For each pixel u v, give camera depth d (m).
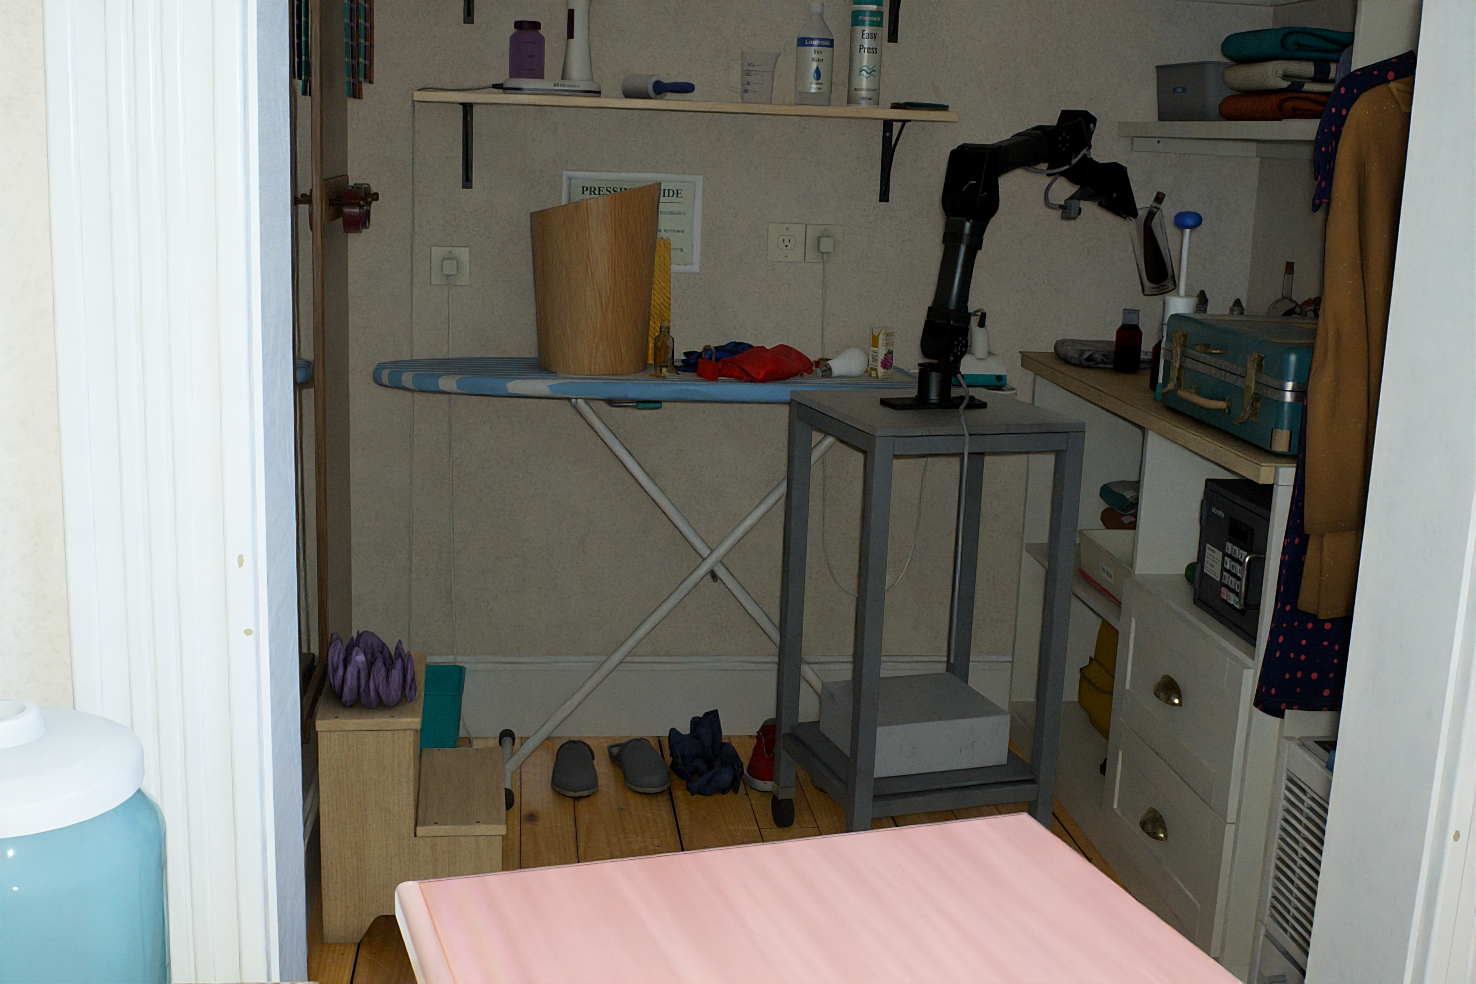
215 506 1.051
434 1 3.383
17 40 0.990
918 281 3.634
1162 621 2.873
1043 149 3.050
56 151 0.987
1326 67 2.914
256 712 1.079
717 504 3.688
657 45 3.456
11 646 1.071
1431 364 1.232
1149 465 3.013
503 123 3.453
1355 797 1.339
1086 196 3.176
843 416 2.889
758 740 3.580
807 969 0.681
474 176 3.469
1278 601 2.435
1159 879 2.866
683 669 3.740
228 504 1.046
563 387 3.165
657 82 3.351
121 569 1.053
